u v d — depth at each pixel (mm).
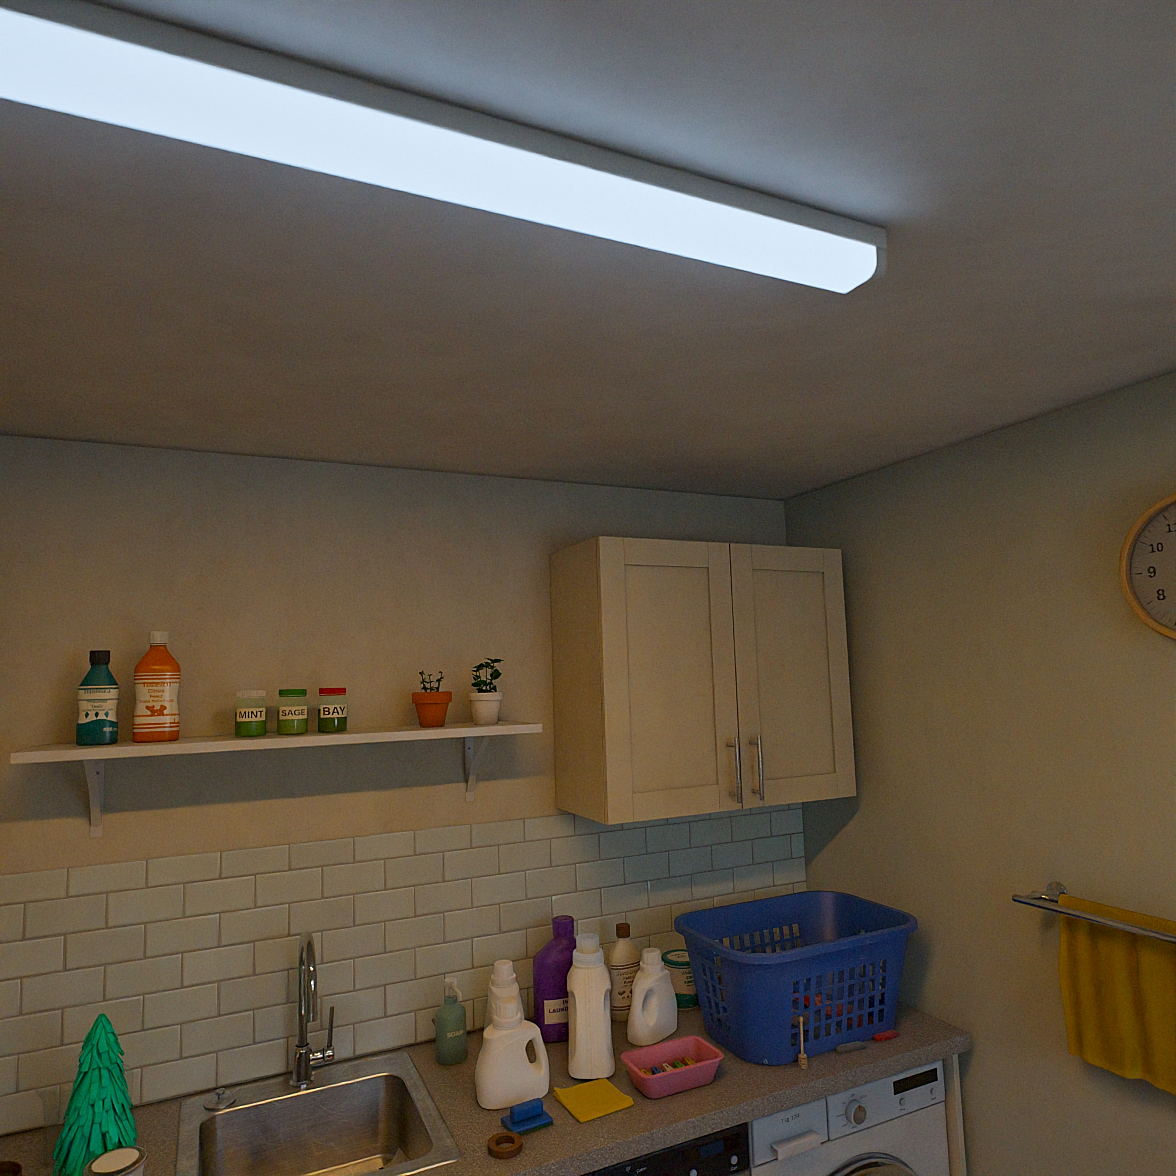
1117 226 1062
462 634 2176
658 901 2334
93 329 1273
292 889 1921
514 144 825
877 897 2294
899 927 1973
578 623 2115
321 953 1936
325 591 2034
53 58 656
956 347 1448
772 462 2201
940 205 1002
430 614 2144
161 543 1887
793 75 776
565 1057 1916
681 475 2314
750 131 855
